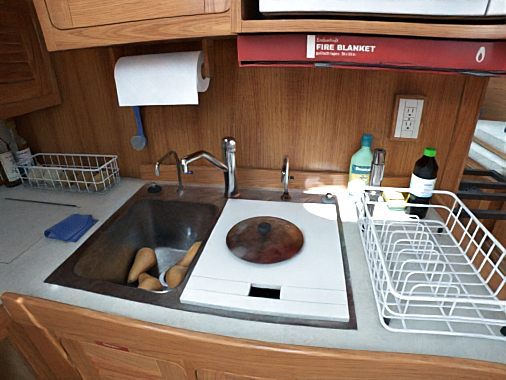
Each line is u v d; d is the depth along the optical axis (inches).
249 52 18.37
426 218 29.93
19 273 22.83
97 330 18.33
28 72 32.22
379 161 26.96
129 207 33.22
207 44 25.12
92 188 37.80
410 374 15.11
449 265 22.16
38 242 26.85
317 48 17.58
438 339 17.02
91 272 26.19
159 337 17.18
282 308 19.55
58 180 35.94
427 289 20.93
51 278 22.32
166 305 20.31
